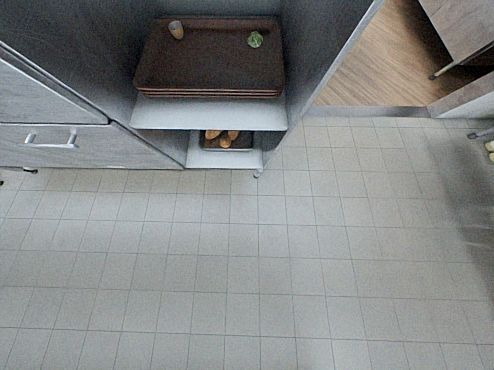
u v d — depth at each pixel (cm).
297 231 67.5
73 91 19.8
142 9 32.8
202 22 33.8
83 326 57.6
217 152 62.3
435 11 89.4
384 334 56.1
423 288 60.5
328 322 57.4
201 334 56.6
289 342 55.6
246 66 31.5
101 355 54.9
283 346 55.3
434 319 57.4
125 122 28.7
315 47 18.8
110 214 70.5
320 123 85.1
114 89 26.0
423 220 68.5
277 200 71.9
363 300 59.4
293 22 27.2
